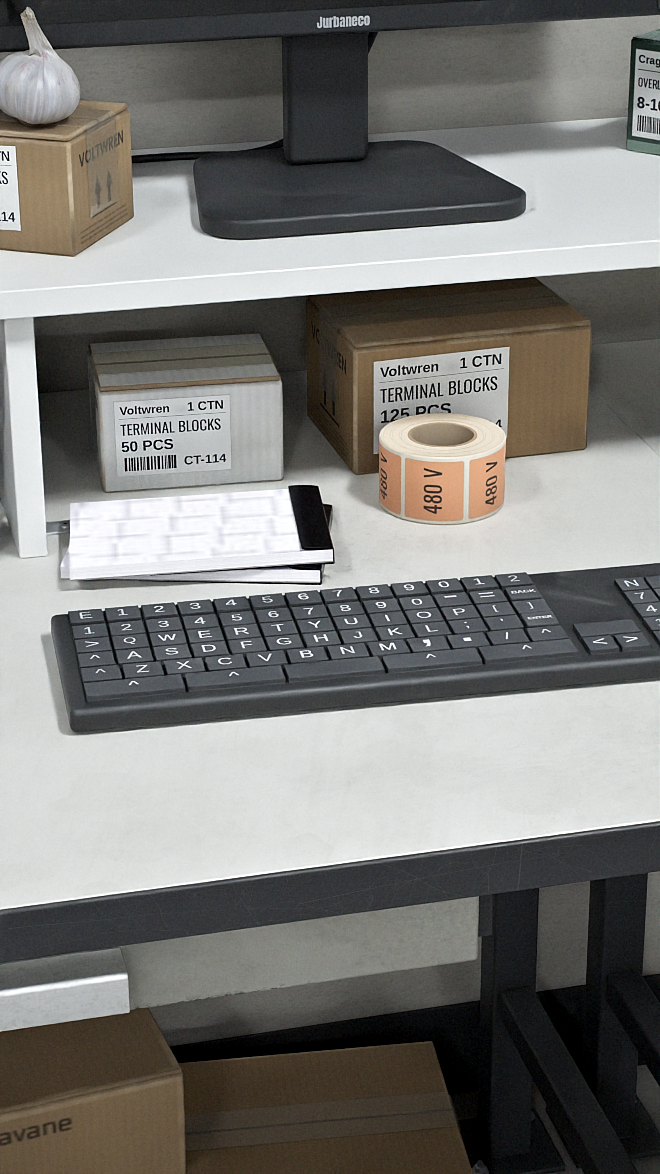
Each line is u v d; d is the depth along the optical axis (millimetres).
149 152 1809
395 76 1851
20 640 1466
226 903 1211
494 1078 2124
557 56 1876
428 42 1846
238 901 1212
